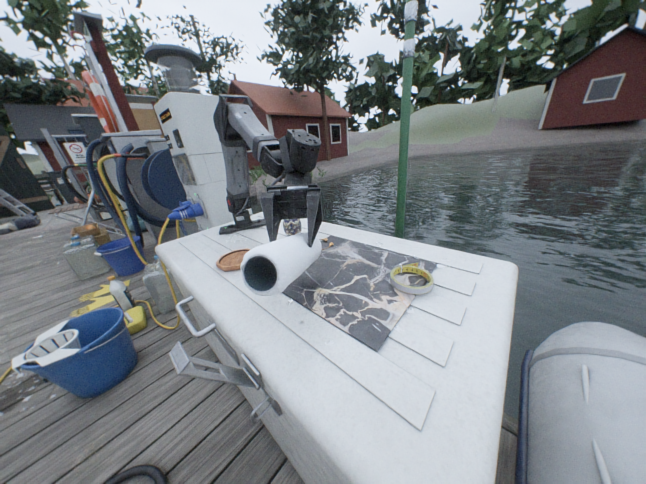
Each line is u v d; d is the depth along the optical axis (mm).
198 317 754
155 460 636
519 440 473
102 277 1753
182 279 540
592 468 349
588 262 2022
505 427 631
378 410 230
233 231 805
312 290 426
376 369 269
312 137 426
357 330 324
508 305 351
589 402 423
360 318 346
